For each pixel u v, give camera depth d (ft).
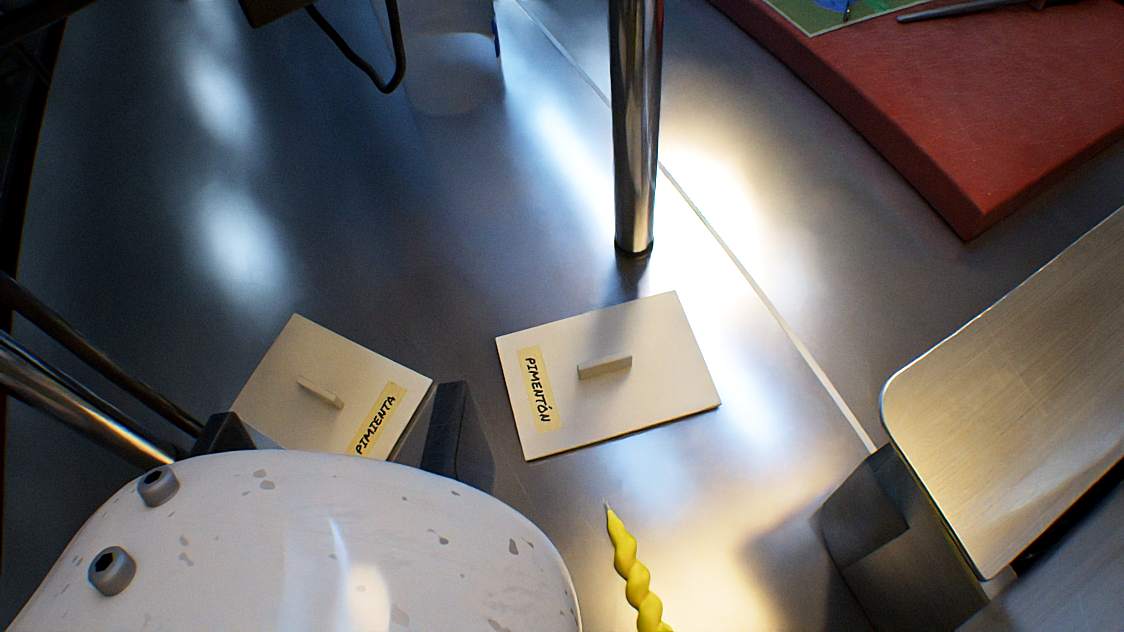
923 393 0.764
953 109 1.728
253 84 2.297
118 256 1.910
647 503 1.380
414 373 1.565
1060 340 0.776
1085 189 1.717
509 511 0.229
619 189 1.490
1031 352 0.773
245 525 0.179
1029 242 1.631
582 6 2.328
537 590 0.201
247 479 0.199
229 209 1.952
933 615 0.887
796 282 1.632
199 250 1.875
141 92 2.416
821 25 1.956
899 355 1.498
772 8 2.022
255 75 2.329
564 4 2.345
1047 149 1.627
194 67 2.442
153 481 0.190
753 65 2.081
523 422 1.478
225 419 0.316
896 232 1.686
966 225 1.604
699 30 2.200
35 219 2.086
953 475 0.704
